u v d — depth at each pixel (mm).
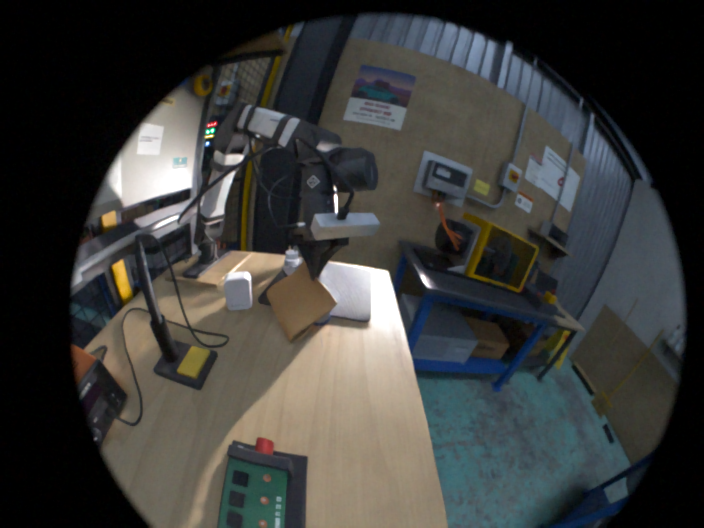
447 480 963
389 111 980
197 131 295
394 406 320
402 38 570
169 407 191
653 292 1007
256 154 246
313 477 203
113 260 195
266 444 187
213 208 379
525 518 697
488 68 679
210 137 762
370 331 455
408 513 184
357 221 265
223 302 410
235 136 261
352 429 273
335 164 257
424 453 261
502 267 1162
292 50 536
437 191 1365
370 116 1001
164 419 173
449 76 755
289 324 367
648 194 789
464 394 1550
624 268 1461
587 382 1897
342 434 263
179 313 338
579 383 1975
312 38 413
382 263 1702
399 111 981
